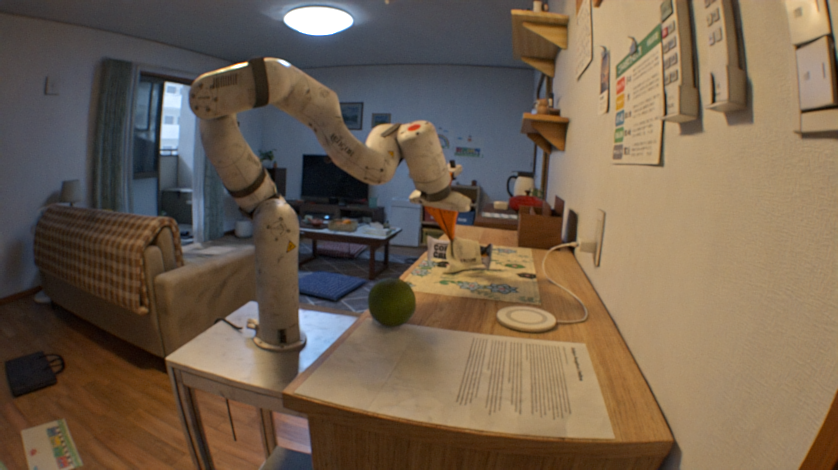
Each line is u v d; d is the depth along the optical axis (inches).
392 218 205.71
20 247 83.72
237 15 120.16
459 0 110.99
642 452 12.67
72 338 72.15
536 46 76.33
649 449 12.58
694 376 13.01
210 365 28.37
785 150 8.09
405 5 118.38
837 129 5.27
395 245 208.79
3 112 69.43
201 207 181.30
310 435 16.19
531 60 85.39
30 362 52.75
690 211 15.78
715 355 11.65
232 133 28.68
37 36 74.54
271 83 24.96
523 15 59.34
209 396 65.75
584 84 46.40
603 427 13.84
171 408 59.05
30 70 76.24
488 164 204.46
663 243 19.10
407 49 175.76
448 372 18.67
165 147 1329.01
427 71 203.31
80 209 75.39
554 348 21.44
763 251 9.37
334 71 214.42
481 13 120.91
